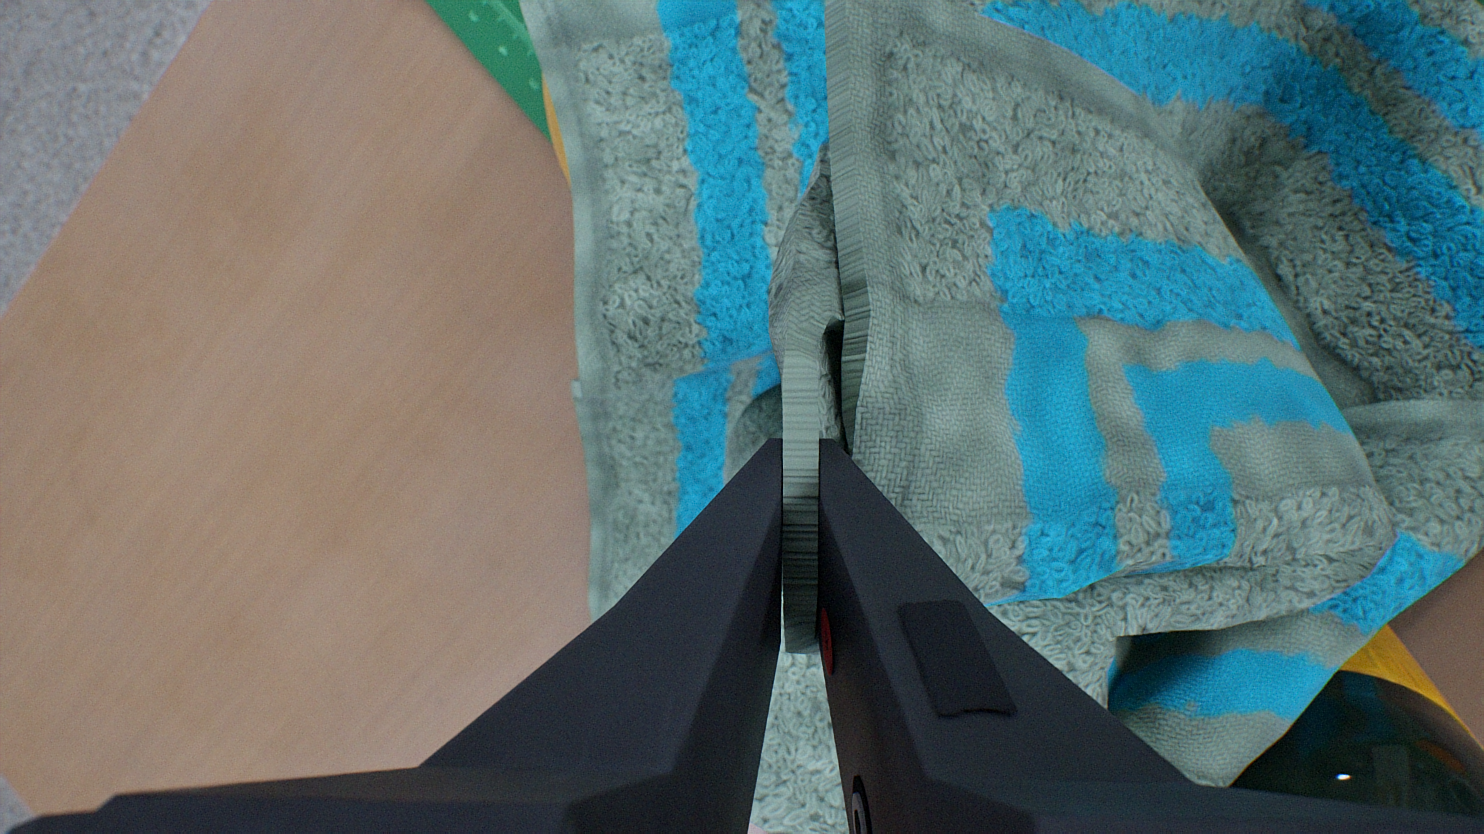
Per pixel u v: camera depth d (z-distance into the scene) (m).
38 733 0.408
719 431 0.306
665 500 0.317
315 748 0.371
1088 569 0.137
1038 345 0.148
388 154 0.331
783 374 0.119
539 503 0.333
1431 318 0.217
